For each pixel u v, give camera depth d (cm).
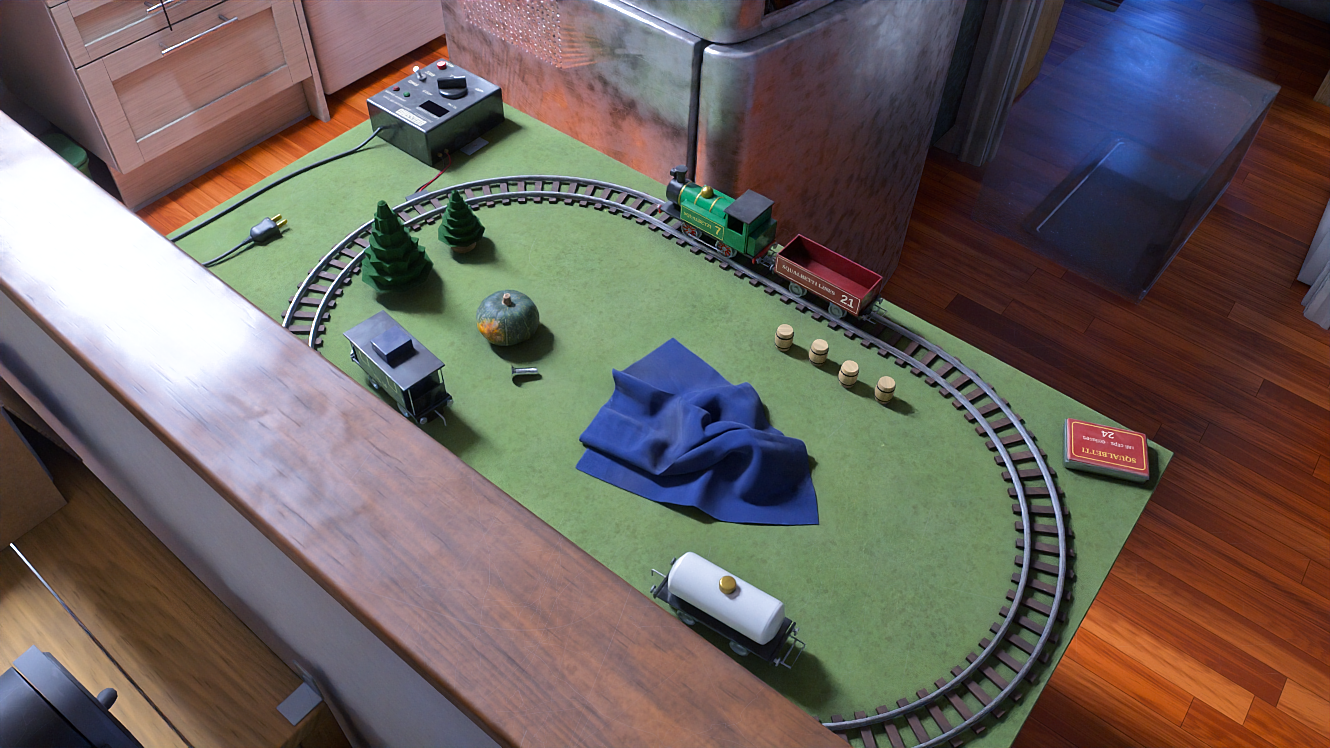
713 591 89.1
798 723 49.4
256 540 63.0
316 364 64.6
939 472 107.0
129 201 240.3
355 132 145.8
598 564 55.3
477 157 142.3
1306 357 220.0
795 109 146.6
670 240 131.2
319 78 260.6
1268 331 225.2
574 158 142.7
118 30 210.9
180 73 228.5
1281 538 187.2
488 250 129.0
